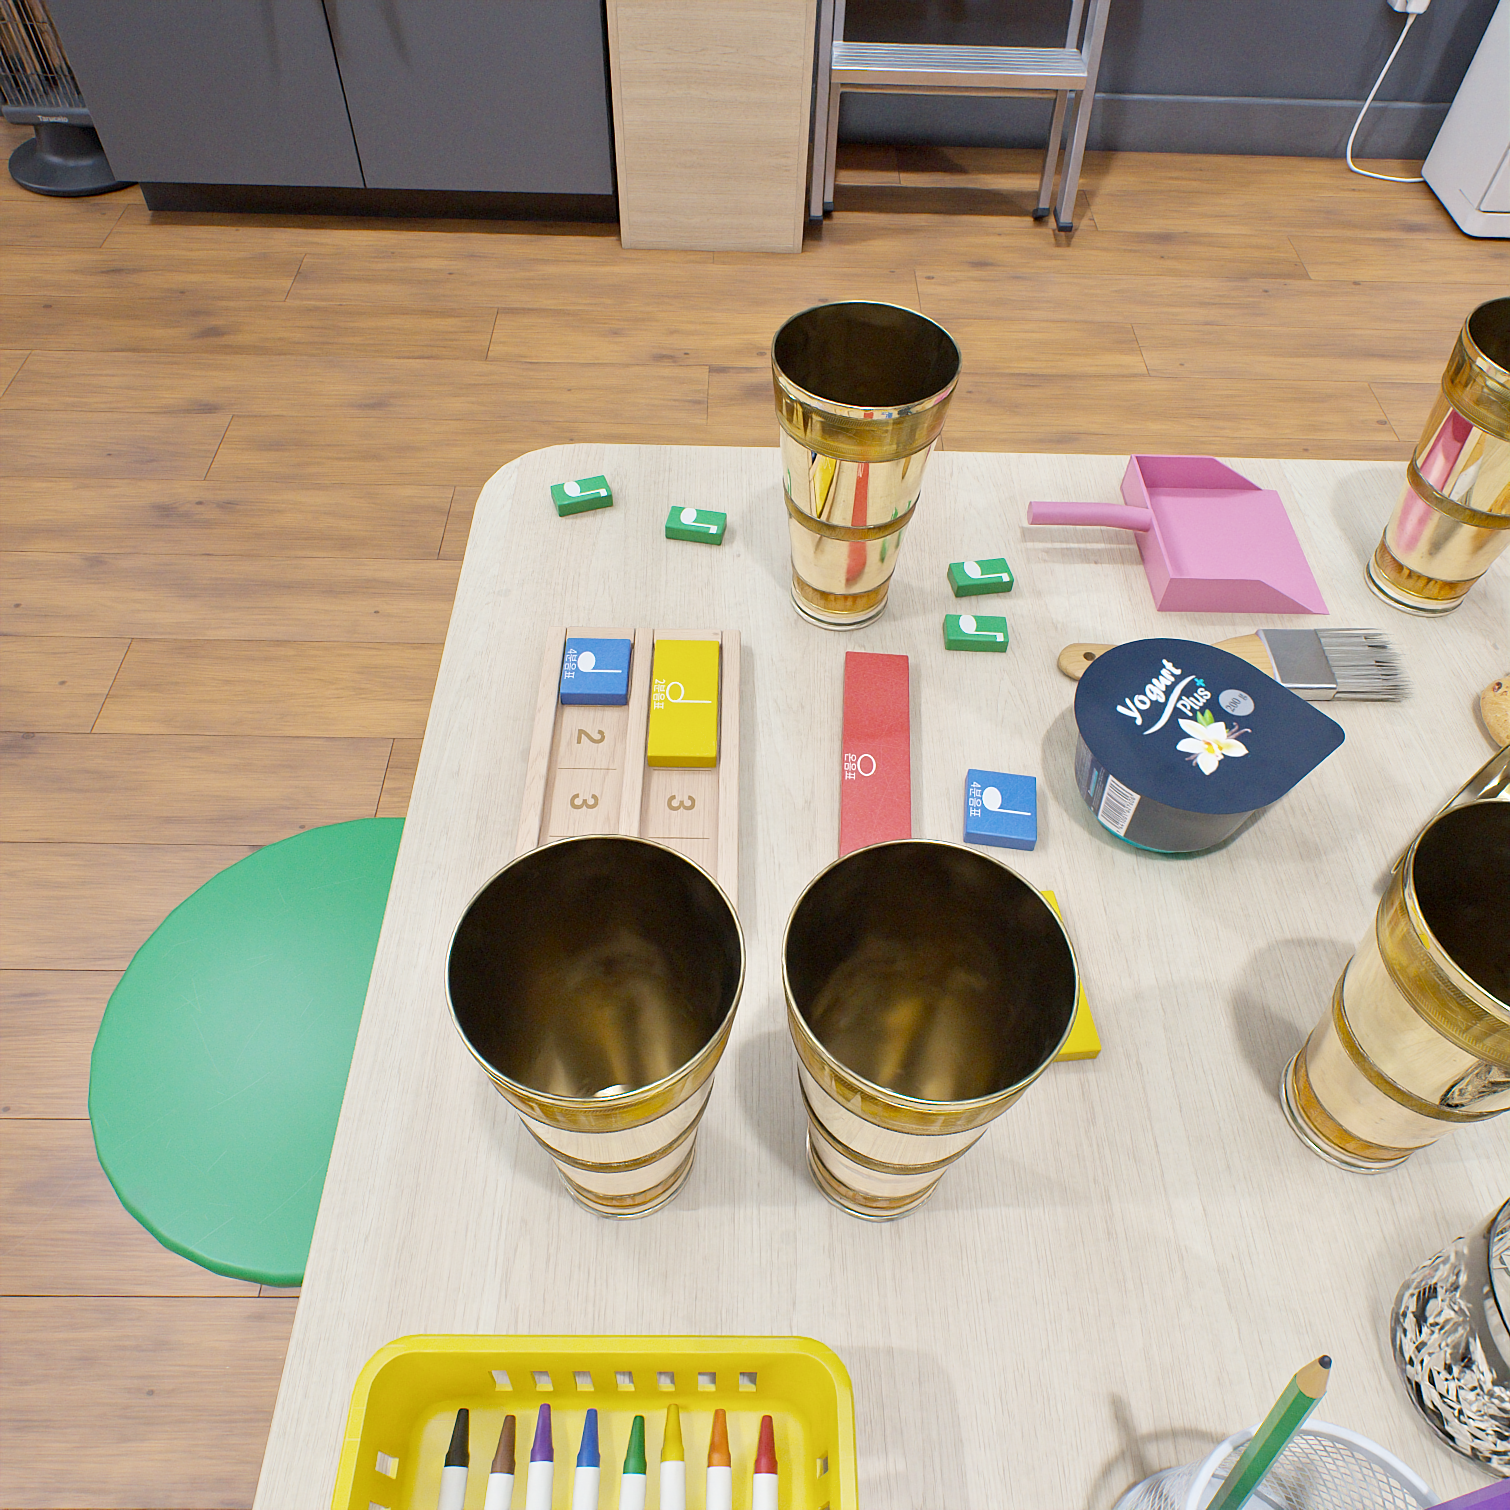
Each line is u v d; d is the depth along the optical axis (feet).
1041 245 6.672
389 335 5.934
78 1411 2.968
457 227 6.607
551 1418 1.362
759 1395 1.364
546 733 1.954
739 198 6.300
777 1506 1.298
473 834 1.873
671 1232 1.504
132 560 4.875
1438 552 2.125
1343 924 1.816
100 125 6.053
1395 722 2.076
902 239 6.668
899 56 6.114
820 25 5.974
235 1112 2.352
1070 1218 1.530
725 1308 1.450
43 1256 3.192
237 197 6.560
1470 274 6.612
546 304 6.150
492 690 2.061
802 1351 1.273
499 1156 1.558
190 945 2.579
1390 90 7.174
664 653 2.056
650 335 6.001
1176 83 7.139
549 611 2.185
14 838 4.017
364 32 5.719
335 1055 2.432
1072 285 6.417
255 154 6.168
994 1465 1.355
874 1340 1.433
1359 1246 1.518
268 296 6.120
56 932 3.800
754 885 1.829
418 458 5.339
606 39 5.886
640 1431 1.336
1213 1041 1.689
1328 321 6.268
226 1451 2.924
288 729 4.346
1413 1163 1.588
